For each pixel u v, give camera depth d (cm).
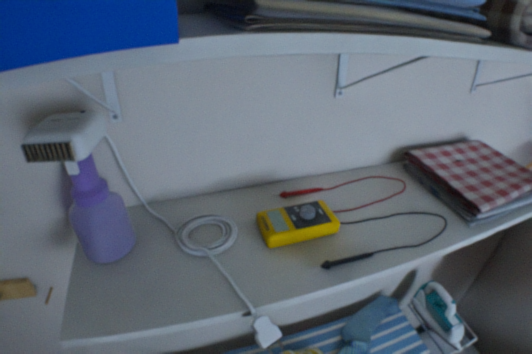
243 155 63.1
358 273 47.4
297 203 62.7
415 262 49.8
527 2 29.5
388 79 62.9
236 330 100.8
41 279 65.0
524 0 29.6
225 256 50.6
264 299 43.5
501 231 130.0
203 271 47.8
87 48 16.9
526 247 121.0
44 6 14.7
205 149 59.8
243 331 102.5
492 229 54.8
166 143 56.6
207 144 59.3
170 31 18.0
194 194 64.8
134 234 54.4
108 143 53.1
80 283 44.2
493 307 141.1
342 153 70.5
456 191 58.7
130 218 58.1
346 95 62.2
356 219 58.5
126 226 56.1
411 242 52.8
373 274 47.1
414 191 66.2
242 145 61.7
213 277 46.8
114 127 51.8
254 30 23.6
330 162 71.0
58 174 52.9
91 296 42.4
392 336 99.0
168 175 60.5
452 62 65.2
